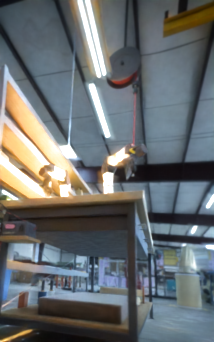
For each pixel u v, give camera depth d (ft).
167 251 66.570
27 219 5.080
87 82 22.776
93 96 22.973
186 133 28.200
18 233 4.193
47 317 4.522
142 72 21.038
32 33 19.172
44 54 20.620
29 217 4.925
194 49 18.774
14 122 7.452
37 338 5.707
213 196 42.508
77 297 5.340
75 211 4.587
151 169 34.664
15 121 7.506
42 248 93.876
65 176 6.852
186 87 21.951
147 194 48.142
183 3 10.247
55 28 18.569
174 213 55.947
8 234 4.262
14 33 19.480
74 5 7.801
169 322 9.822
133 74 10.047
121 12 16.998
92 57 9.361
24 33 19.291
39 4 17.292
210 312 15.920
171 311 14.169
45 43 19.695
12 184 7.008
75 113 26.932
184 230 73.510
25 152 7.148
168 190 44.540
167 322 9.770
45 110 27.358
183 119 25.920
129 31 18.098
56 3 16.503
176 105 24.137
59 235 5.229
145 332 7.353
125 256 8.606
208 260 62.630
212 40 17.509
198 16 9.919
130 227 4.130
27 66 22.181
